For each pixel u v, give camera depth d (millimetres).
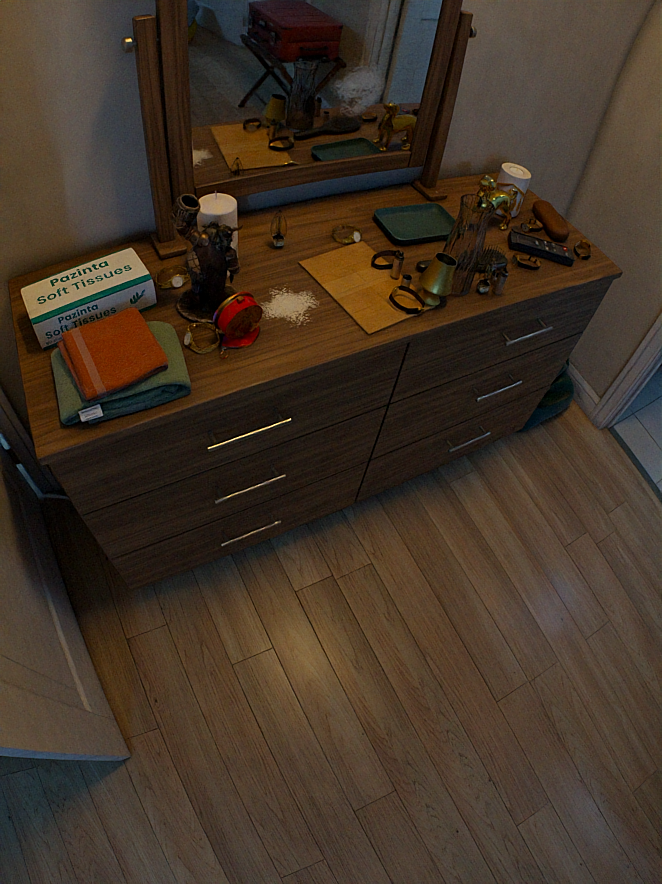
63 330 903
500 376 1312
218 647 1439
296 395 977
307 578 1566
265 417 991
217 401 873
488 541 1643
